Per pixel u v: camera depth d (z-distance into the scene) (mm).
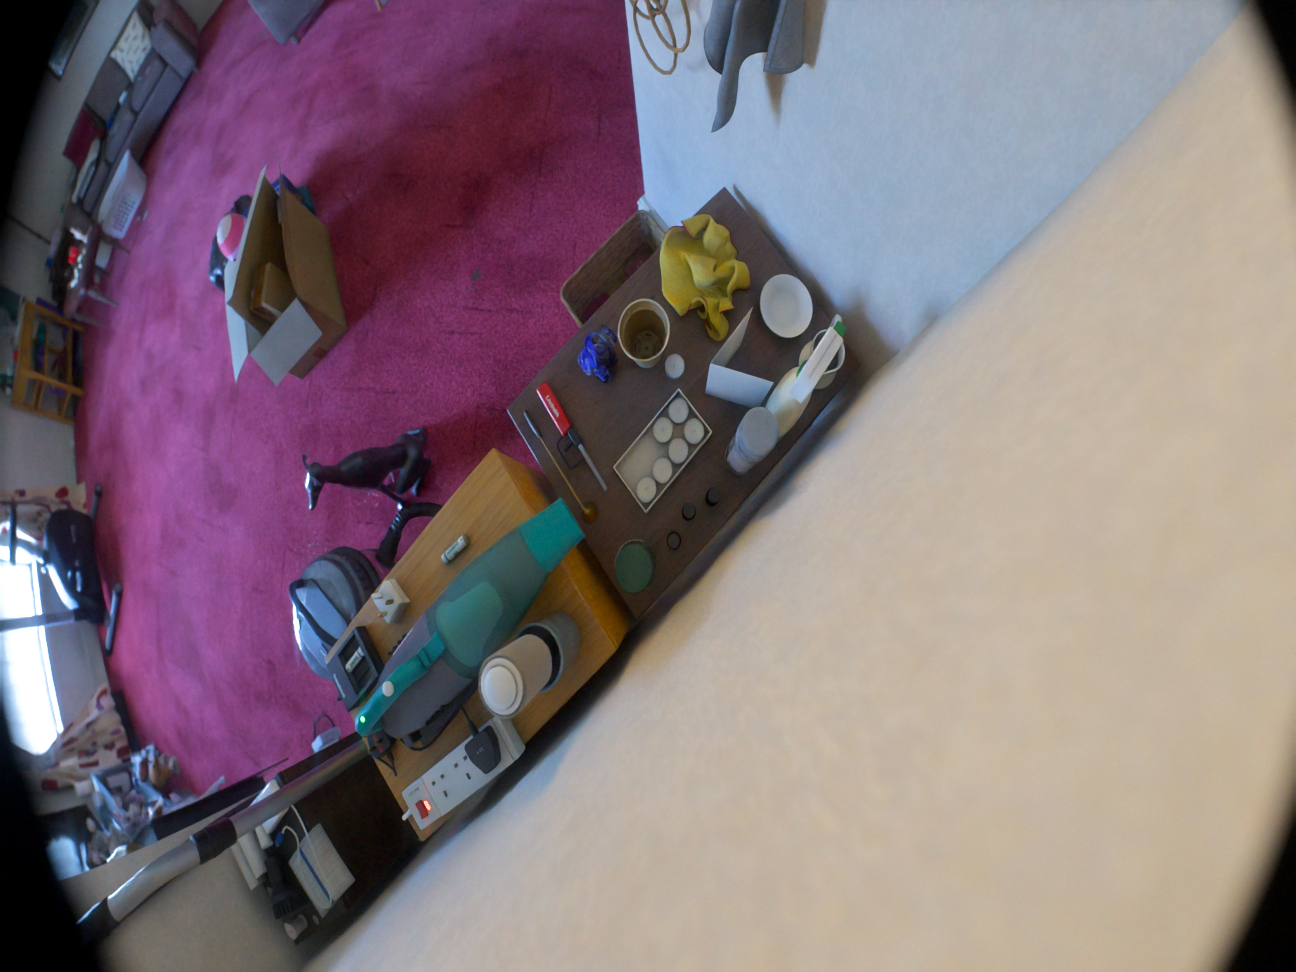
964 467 178
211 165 1753
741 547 644
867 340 792
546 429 831
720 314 815
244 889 560
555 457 825
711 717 225
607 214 1527
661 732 274
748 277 822
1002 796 60
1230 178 67
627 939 117
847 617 181
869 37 412
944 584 131
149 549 1490
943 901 55
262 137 1725
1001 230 411
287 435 1500
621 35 1630
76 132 1160
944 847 64
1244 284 52
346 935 548
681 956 94
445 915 279
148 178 1854
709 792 161
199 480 1509
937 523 167
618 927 126
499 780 841
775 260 850
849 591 199
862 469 355
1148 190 140
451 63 1665
